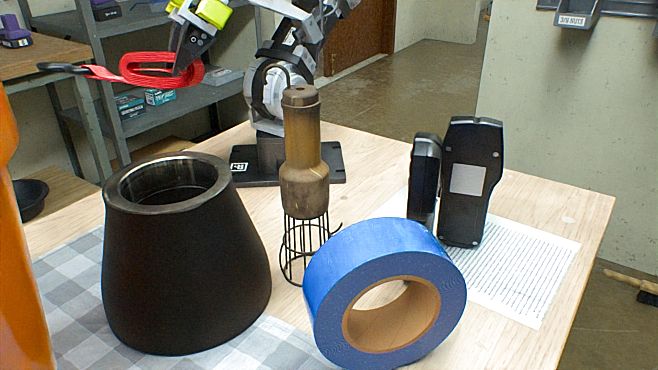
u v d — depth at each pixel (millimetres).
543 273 534
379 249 364
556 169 1974
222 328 444
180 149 2413
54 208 1946
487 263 549
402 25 4757
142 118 2117
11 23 1661
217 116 2976
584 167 1907
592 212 635
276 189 698
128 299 424
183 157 480
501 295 505
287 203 475
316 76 4181
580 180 1938
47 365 328
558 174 1978
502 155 499
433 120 3313
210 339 442
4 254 265
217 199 420
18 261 283
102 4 1897
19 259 285
